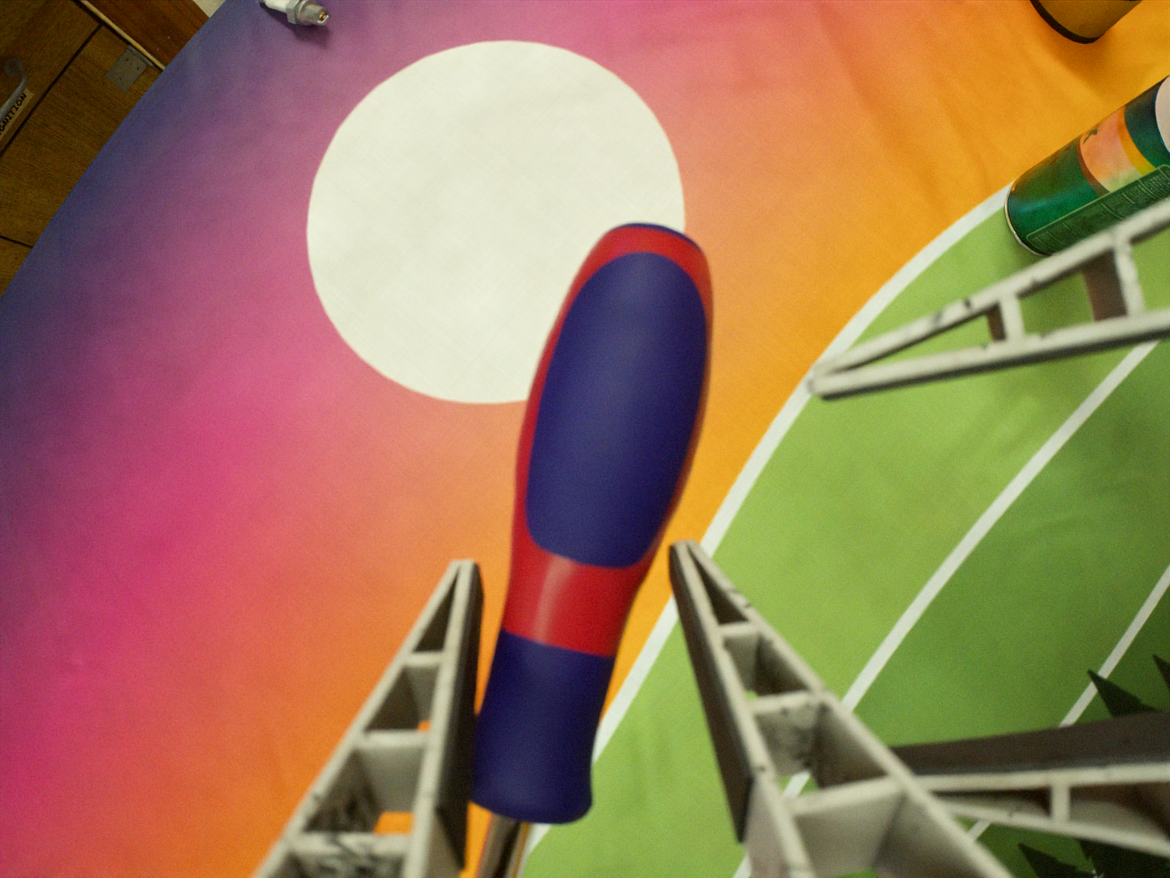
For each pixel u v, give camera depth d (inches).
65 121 25.73
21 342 16.51
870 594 15.25
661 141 15.68
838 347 15.39
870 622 15.23
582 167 15.76
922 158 15.35
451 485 15.78
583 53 15.82
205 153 16.29
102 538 16.25
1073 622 14.94
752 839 2.76
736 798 2.90
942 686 15.10
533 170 15.82
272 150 16.18
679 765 15.39
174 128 16.36
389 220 15.97
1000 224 15.23
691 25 15.70
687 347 4.21
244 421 16.07
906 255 15.34
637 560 4.04
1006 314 2.90
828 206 15.46
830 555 15.31
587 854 15.46
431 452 15.82
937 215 15.32
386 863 2.44
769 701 3.08
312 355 16.01
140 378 16.26
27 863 16.29
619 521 3.95
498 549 15.70
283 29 16.26
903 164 15.38
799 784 15.23
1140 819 2.63
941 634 15.13
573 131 15.79
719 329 15.54
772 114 15.56
